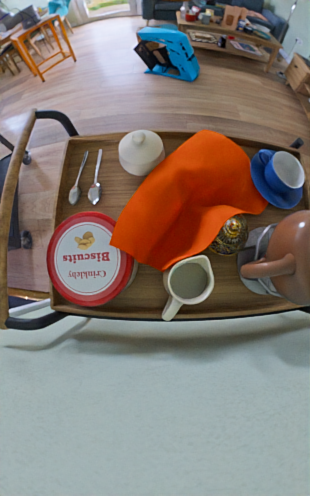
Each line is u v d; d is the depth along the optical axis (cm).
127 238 28.6
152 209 30.4
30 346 26.5
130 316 33.5
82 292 28.1
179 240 36.8
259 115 117.4
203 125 115.7
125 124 115.6
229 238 29.3
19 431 7.8
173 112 116.5
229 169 31.3
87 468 6.4
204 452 9.0
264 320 46.3
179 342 36.0
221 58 124.8
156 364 26.6
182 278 33.2
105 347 32.0
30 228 109.5
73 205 38.0
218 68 122.7
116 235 28.1
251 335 36.6
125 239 28.4
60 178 35.7
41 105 119.2
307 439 6.7
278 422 10.6
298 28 68.2
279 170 37.3
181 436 11.4
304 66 79.0
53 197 111.2
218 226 29.0
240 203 37.2
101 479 5.6
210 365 25.6
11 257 107.9
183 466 7.6
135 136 28.6
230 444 9.5
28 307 47.4
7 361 19.2
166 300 36.5
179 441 10.7
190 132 36.6
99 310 34.3
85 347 30.9
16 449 5.5
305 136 116.7
